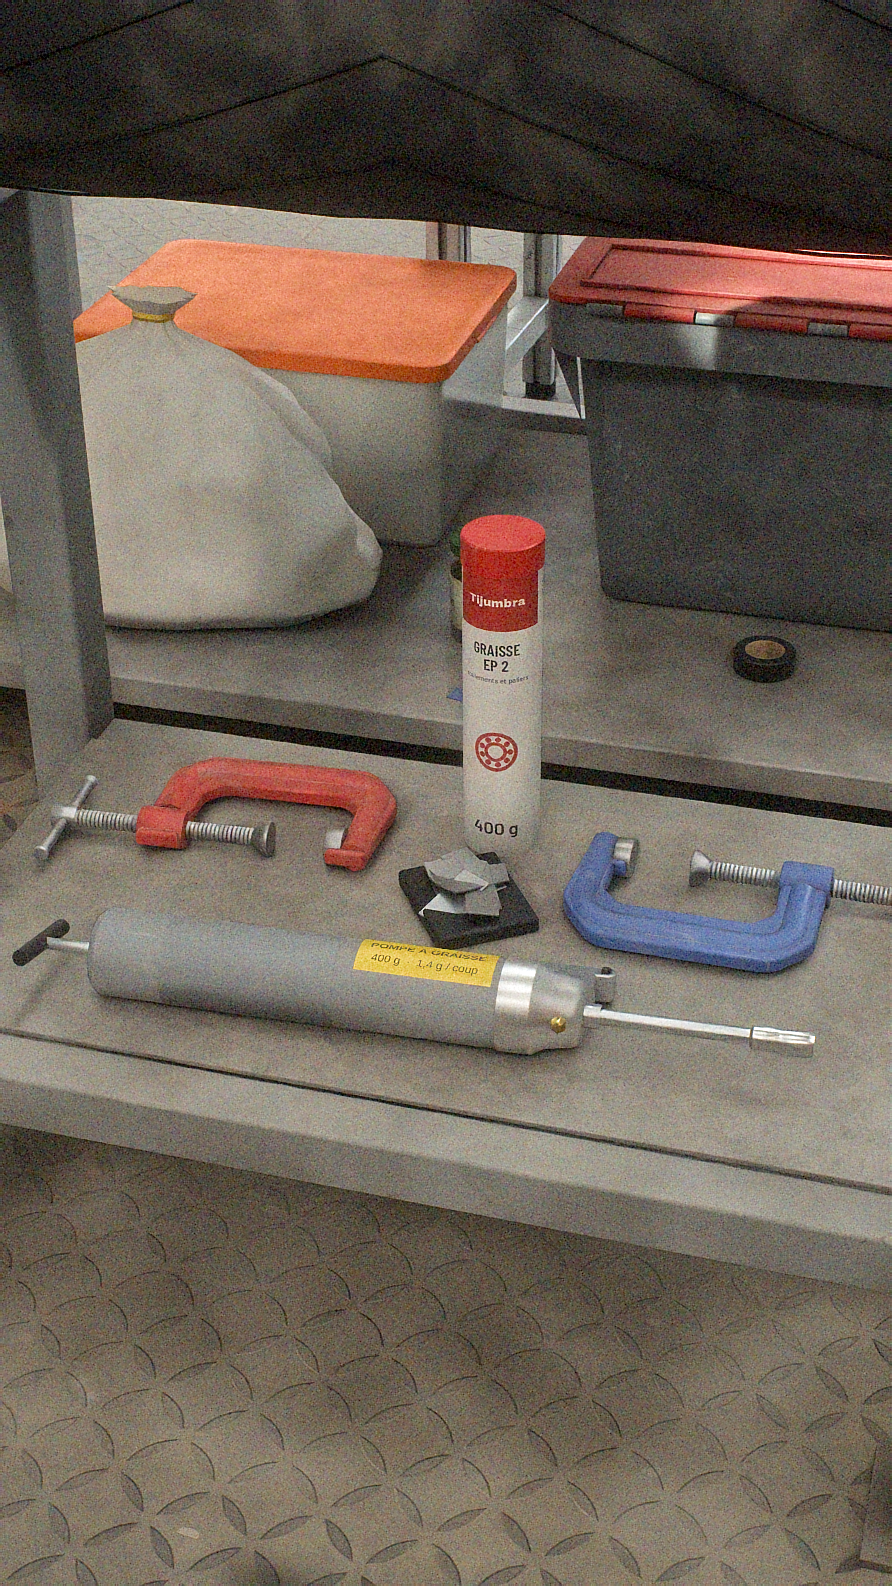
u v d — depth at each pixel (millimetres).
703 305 1878
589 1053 1344
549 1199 1264
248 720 1969
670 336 1889
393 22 1037
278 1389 1438
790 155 1025
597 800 1594
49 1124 1347
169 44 1072
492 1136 1286
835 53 990
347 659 2004
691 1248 1253
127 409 1946
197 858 1528
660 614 2072
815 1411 1418
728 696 1940
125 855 1532
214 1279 1523
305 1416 1418
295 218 3506
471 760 1496
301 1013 1343
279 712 1954
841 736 1880
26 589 1607
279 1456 1391
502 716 1465
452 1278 1521
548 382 2845
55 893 1494
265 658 2007
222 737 1674
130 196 1183
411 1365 1454
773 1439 1399
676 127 1029
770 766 1844
